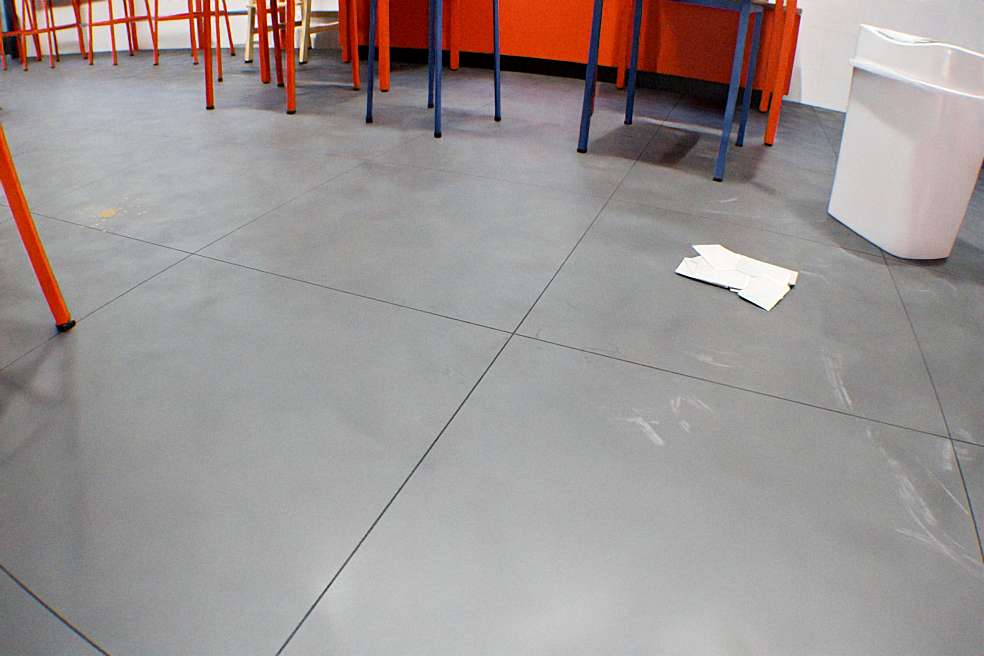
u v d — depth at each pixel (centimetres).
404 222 117.9
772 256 111.8
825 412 71.7
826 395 74.7
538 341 83.9
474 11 272.9
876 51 109.6
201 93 236.8
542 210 125.8
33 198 130.2
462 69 284.8
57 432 62.7
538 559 53.1
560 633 46.6
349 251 106.2
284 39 359.2
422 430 67.7
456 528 56.0
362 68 284.4
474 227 116.8
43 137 184.0
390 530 55.4
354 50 224.8
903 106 105.6
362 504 57.9
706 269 102.9
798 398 74.1
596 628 47.0
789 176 159.7
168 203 125.6
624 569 52.2
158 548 50.9
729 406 72.7
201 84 256.4
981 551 51.1
